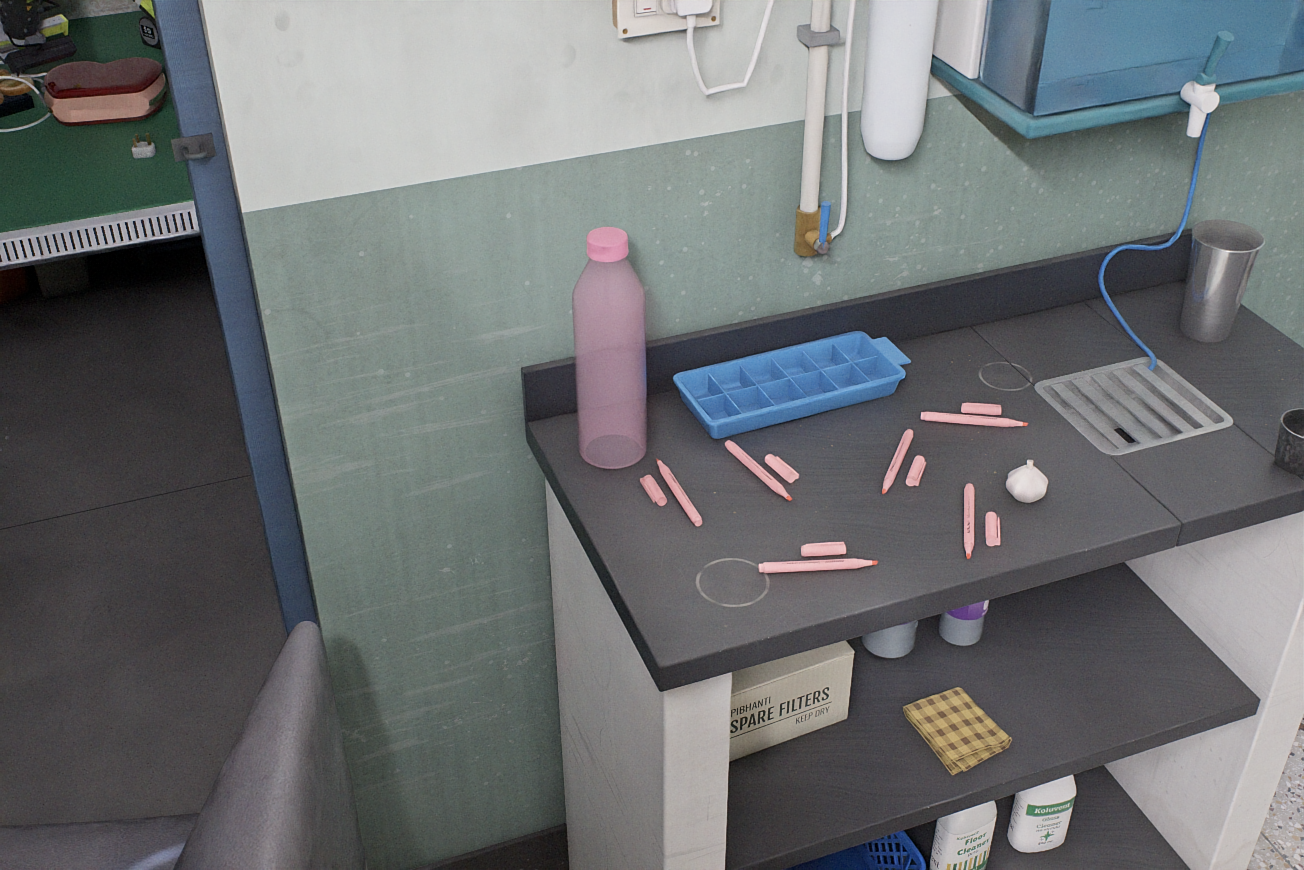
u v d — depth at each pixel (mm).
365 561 1730
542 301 1618
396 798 1974
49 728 2422
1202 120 1482
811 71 1540
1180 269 1920
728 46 1526
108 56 2930
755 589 1436
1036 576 1477
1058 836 2115
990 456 1614
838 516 1529
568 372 1655
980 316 1837
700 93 1545
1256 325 1837
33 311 3540
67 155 2544
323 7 1352
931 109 1664
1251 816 2012
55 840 1645
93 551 2796
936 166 1711
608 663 1633
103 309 3545
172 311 3535
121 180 2460
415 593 1786
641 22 1443
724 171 1609
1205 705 1860
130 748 2384
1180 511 1532
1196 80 1465
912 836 2151
